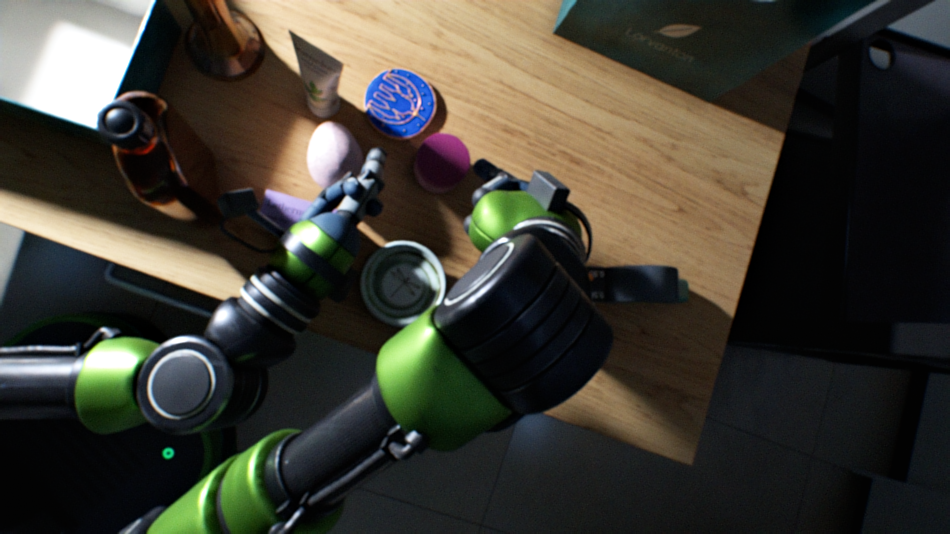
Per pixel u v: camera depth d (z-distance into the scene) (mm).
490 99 672
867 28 1061
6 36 553
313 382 1429
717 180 738
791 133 1604
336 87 552
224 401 393
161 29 550
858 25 1083
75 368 409
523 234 323
